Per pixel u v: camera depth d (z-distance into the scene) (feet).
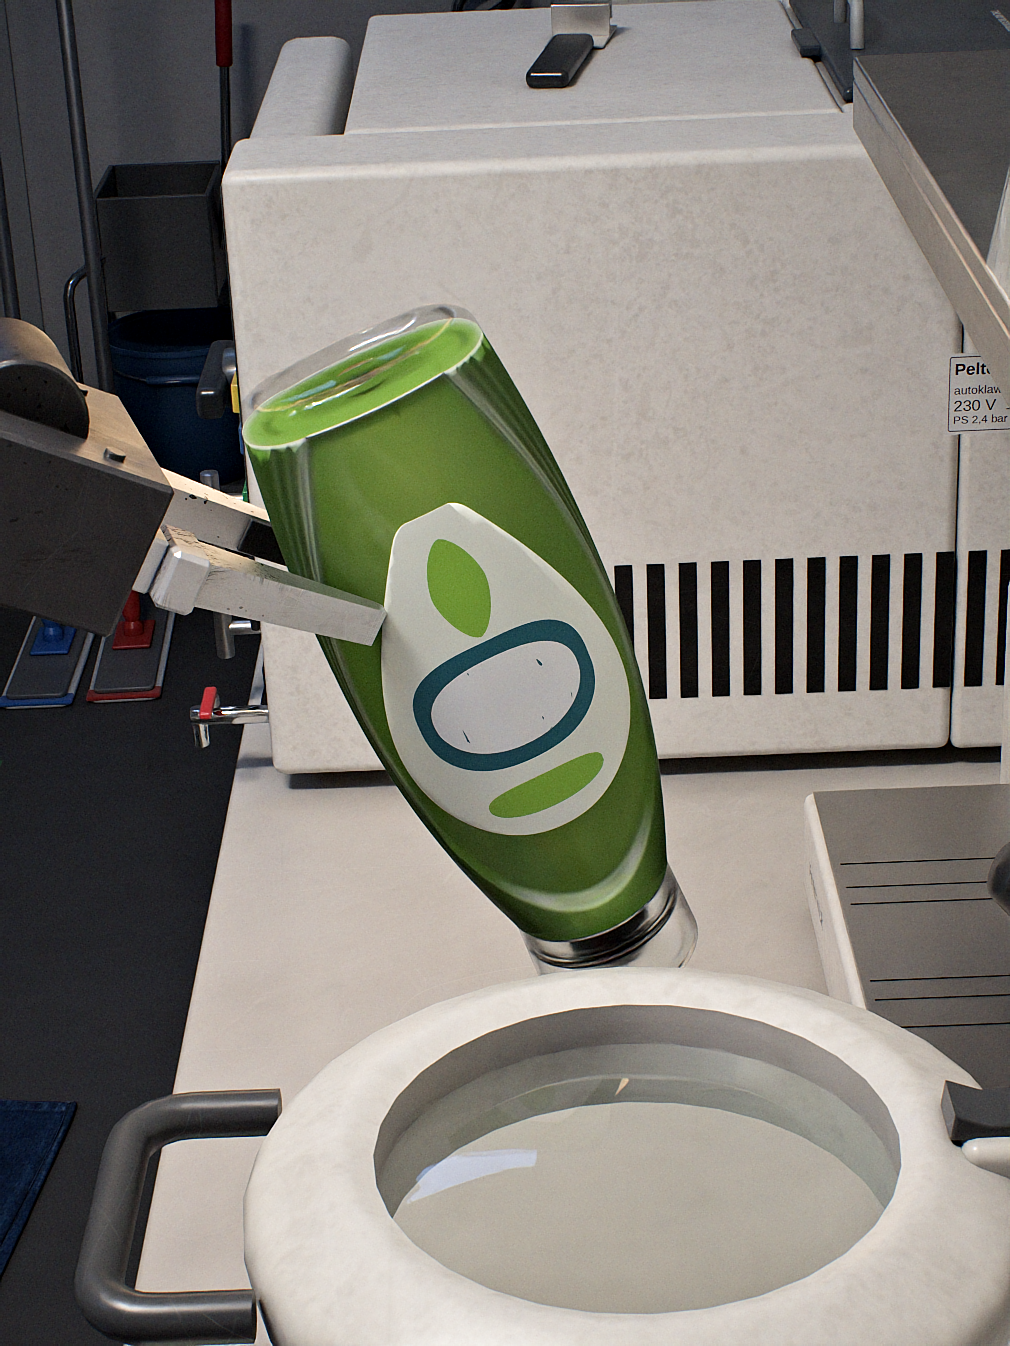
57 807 11.828
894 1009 4.099
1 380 2.358
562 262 4.905
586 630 2.658
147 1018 10.163
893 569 5.168
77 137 12.275
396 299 4.934
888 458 5.071
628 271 4.913
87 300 15.152
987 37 5.520
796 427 5.044
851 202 4.860
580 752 2.700
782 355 4.983
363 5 14.453
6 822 11.716
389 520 2.528
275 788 5.425
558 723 2.673
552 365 4.990
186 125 14.728
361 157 4.897
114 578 2.409
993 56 4.540
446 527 2.541
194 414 14.222
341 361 2.598
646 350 4.978
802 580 5.178
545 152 4.870
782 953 4.739
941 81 4.378
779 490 5.098
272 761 5.541
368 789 5.403
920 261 4.907
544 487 2.584
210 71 14.602
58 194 14.891
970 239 3.499
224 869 5.117
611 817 2.757
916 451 5.065
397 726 2.660
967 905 4.382
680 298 4.935
